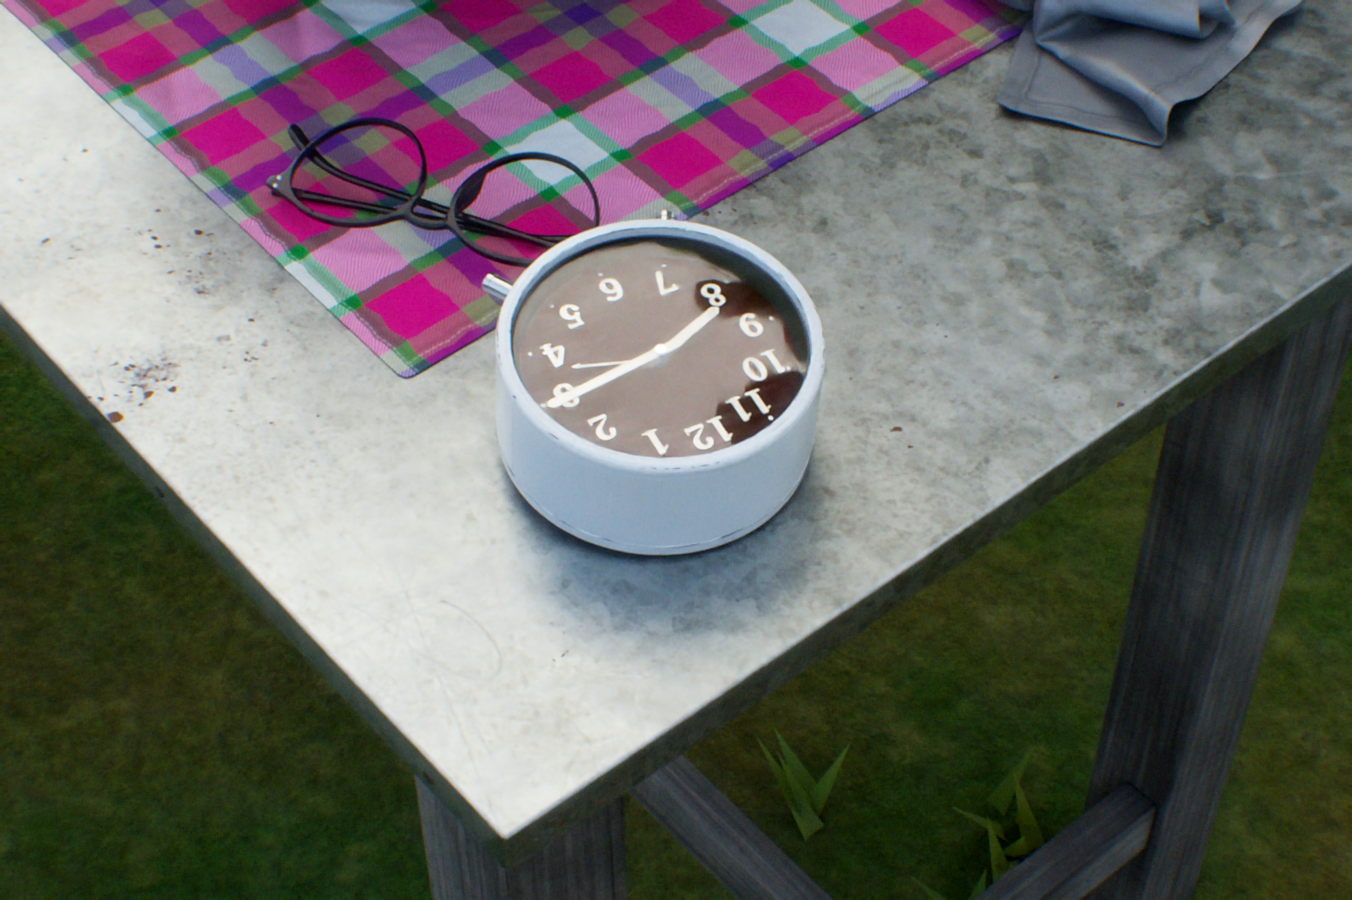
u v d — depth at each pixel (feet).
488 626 2.640
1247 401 3.889
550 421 2.605
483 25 3.358
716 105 3.240
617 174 3.144
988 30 3.356
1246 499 4.015
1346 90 3.279
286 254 3.039
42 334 2.945
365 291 2.993
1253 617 4.352
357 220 3.024
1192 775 4.641
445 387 2.886
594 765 2.516
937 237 3.069
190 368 2.906
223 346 2.931
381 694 2.577
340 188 3.124
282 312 2.972
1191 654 4.356
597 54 3.314
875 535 2.731
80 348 2.928
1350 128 3.224
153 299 2.987
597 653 2.616
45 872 5.182
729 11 3.381
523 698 2.574
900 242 3.062
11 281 3.009
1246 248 3.059
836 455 2.814
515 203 3.105
